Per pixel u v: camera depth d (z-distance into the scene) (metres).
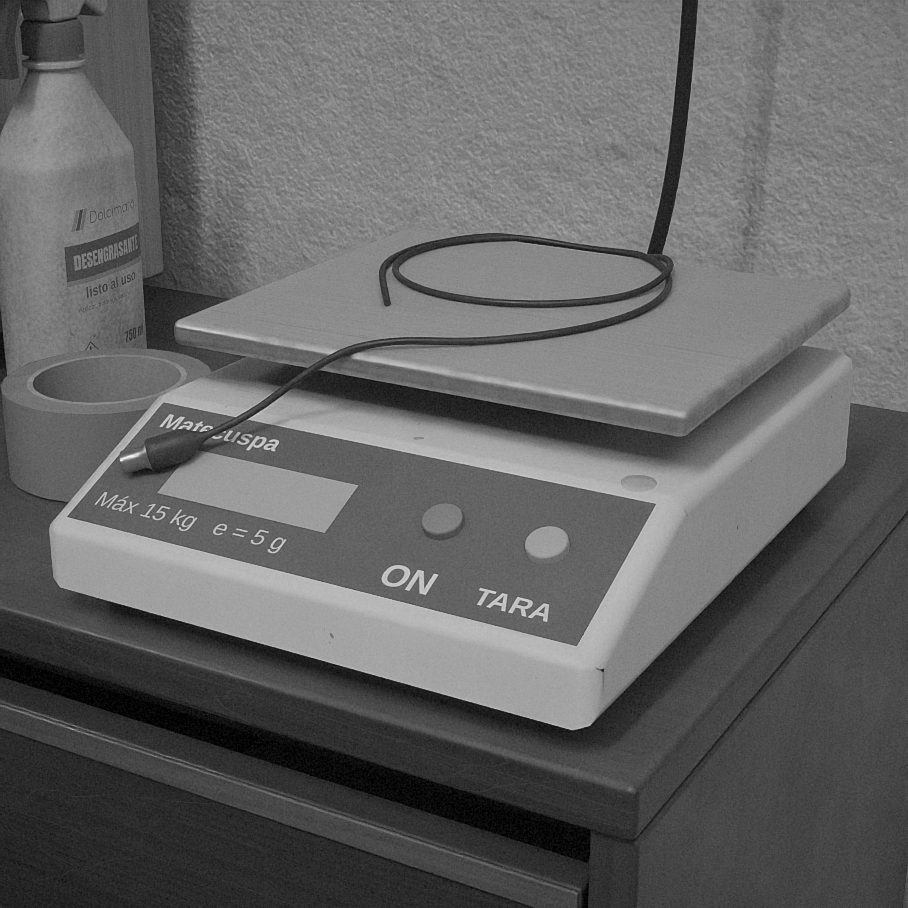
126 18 1.096
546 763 0.634
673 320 0.777
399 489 0.702
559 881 0.653
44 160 0.953
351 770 0.930
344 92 1.139
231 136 1.196
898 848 1.049
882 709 0.940
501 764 0.642
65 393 0.923
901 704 0.981
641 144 1.045
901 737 0.998
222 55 1.179
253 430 0.749
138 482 0.739
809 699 0.801
